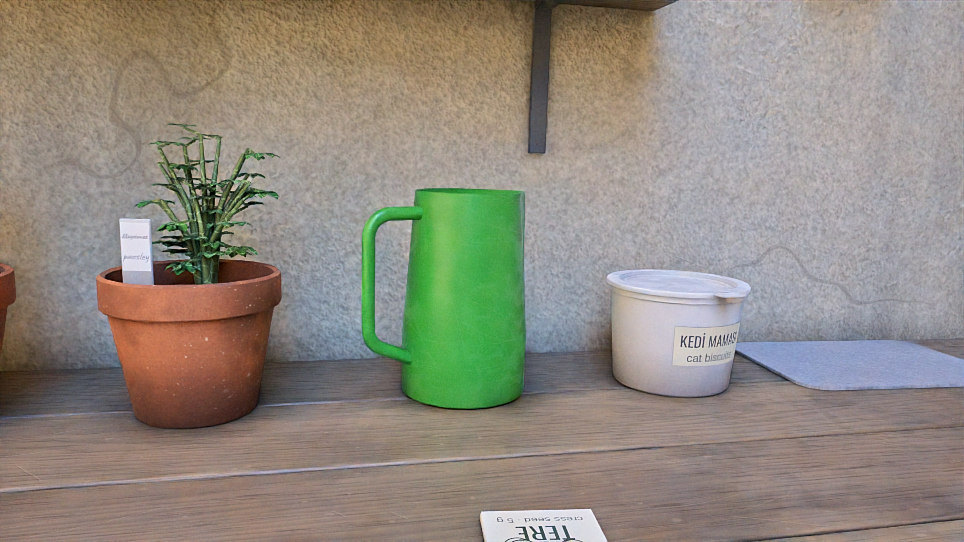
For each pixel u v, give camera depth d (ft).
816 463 1.857
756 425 2.113
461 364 2.139
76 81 2.366
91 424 1.969
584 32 2.722
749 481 1.739
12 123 2.345
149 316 1.819
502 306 2.160
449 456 1.829
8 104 2.333
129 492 1.590
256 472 1.711
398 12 2.558
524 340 2.282
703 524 1.525
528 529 1.445
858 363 2.771
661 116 2.851
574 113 2.768
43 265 2.438
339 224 2.639
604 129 2.807
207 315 1.850
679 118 2.870
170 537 1.411
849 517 1.575
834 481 1.754
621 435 2.004
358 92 2.574
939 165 3.188
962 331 3.377
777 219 3.050
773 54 2.915
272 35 2.477
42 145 2.375
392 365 2.610
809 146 3.024
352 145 2.601
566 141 2.780
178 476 1.674
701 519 1.546
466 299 2.117
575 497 1.630
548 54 2.673
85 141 2.402
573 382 2.474
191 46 2.425
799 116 2.989
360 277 2.690
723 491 1.682
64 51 2.343
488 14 2.630
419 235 2.172
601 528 1.496
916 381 2.557
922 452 1.951
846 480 1.761
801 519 1.559
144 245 1.913
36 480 1.631
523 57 2.686
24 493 1.571
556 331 2.908
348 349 2.727
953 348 3.111
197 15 2.413
